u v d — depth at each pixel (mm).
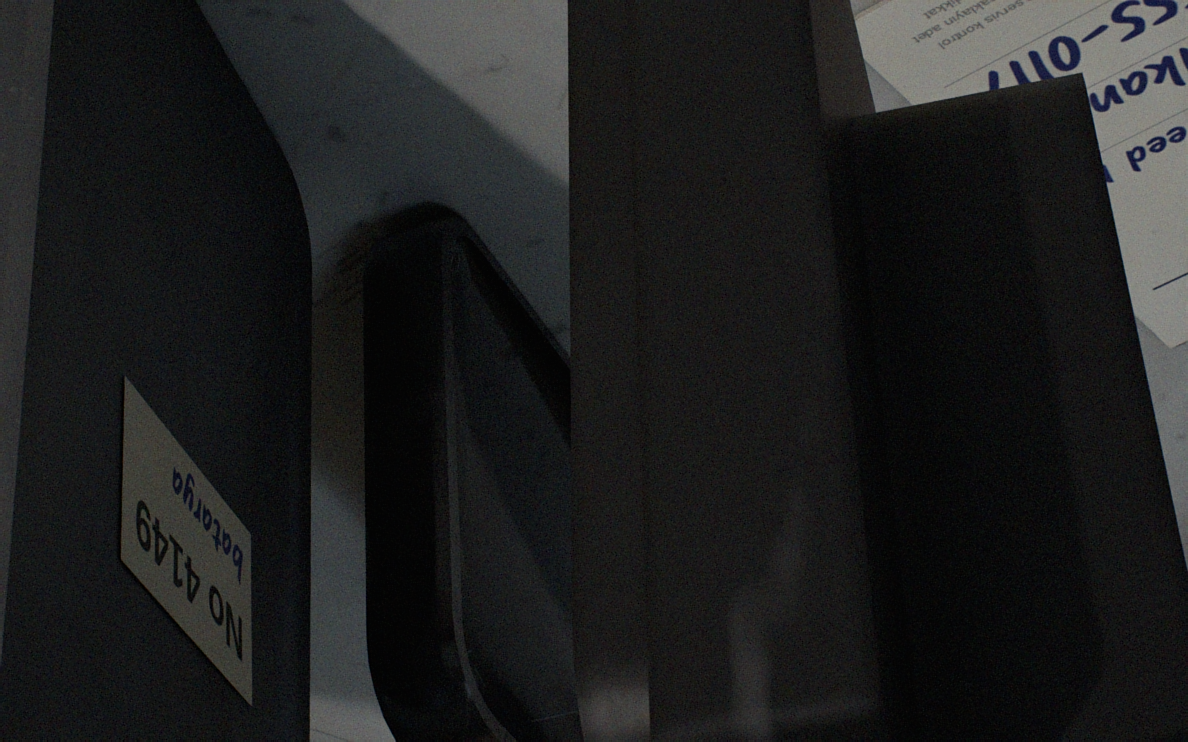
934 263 80
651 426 67
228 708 292
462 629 325
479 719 323
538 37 342
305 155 357
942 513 73
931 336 78
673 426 67
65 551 258
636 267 71
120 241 290
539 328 383
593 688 64
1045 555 72
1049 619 70
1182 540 441
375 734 475
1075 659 69
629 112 77
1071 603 70
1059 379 76
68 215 277
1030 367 76
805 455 65
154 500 283
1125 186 370
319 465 412
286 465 329
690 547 64
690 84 75
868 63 349
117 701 263
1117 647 69
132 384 284
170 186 309
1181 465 424
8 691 240
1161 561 71
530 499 362
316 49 342
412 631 324
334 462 411
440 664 321
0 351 259
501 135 356
